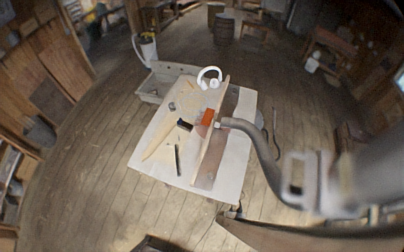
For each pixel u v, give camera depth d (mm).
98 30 3627
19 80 1038
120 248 1119
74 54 1836
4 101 879
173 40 3194
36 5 725
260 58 2799
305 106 2102
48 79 1521
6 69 767
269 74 2498
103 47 3324
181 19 4180
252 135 657
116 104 2116
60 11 1176
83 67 2111
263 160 537
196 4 4931
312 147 1707
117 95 2220
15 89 1024
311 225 1174
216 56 2760
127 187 1487
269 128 1874
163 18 3493
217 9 3104
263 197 1420
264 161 529
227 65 2593
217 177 687
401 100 931
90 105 2134
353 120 1977
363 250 60
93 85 2411
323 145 1715
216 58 2718
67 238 1069
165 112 887
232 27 2577
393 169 59
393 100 1193
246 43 2814
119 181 1518
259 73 2499
